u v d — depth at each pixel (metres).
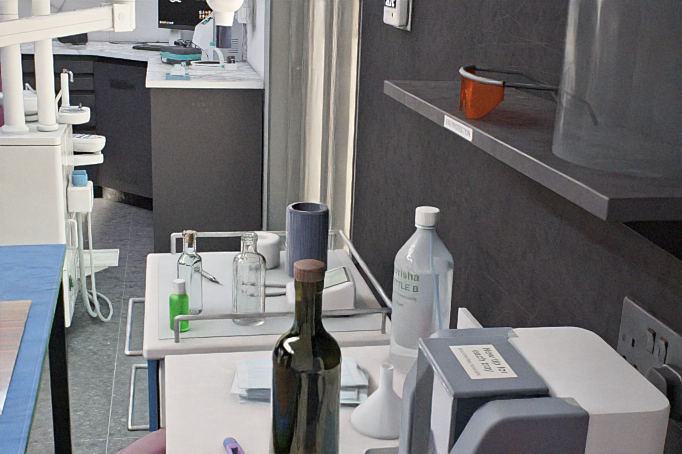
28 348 1.471
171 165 4.153
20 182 3.230
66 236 3.377
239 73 4.430
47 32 2.698
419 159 1.661
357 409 1.166
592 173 0.692
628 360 0.905
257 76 4.337
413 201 1.706
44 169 3.233
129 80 5.213
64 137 3.378
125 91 5.252
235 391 1.207
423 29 1.620
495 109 1.004
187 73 4.177
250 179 4.246
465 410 0.709
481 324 1.350
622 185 0.656
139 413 2.986
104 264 3.691
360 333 1.508
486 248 1.323
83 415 2.958
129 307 1.739
